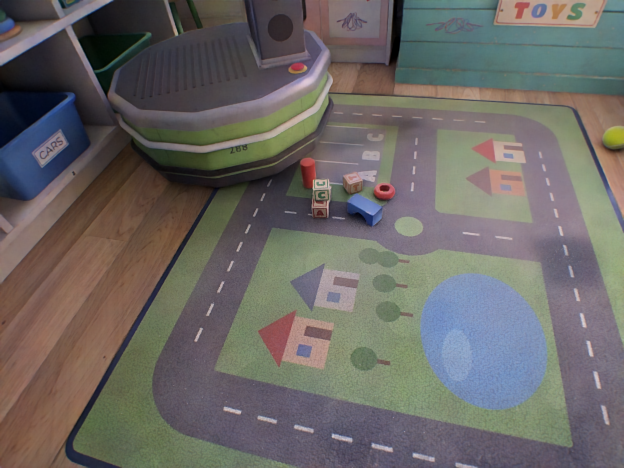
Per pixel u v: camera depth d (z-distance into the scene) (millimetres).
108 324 794
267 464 586
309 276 825
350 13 1373
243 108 838
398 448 584
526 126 1125
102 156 1172
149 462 601
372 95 1328
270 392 663
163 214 1013
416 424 605
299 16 891
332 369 681
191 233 948
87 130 1184
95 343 765
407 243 861
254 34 951
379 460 575
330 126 1216
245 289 818
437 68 1307
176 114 842
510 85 1277
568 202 900
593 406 593
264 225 942
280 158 965
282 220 948
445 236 865
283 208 977
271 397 657
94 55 1391
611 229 832
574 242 818
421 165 1043
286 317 762
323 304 774
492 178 982
